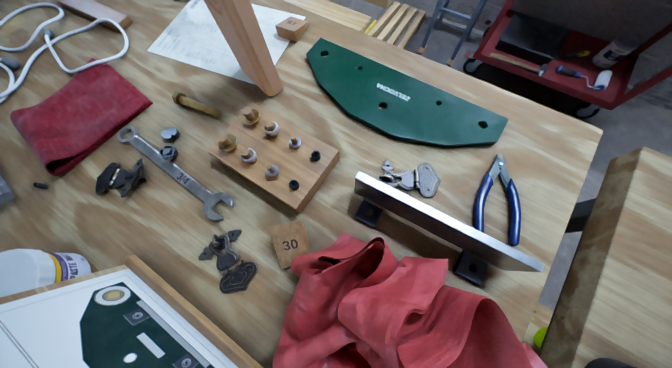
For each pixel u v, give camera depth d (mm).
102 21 395
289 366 184
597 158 1212
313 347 179
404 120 300
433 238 260
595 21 1212
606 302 231
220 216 282
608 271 239
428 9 1609
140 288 243
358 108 311
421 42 1539
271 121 271
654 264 239
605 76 1145
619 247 246
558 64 1242
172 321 229
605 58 1178
